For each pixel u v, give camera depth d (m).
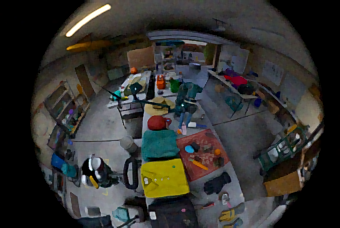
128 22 1.205
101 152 1.201
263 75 2.359
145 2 0.461
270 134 1.416
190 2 0.578
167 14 1.218
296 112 0.884
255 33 0.968
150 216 0.216
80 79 1.810
